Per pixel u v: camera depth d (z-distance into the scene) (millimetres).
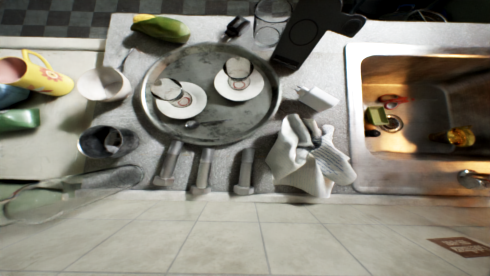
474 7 989
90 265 157
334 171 308
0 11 1409
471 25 417
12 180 482
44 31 1387
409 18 854
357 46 401
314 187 295
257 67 391
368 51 401
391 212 297
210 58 393
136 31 405
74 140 423
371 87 568
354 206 322
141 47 399
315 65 396
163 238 202
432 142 541
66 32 1388
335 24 283
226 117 372
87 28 1395
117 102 378
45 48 470
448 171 359
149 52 397
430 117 554
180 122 369
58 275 144
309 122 302
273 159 326
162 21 342
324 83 389
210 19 412
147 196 329
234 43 403
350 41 407
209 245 191
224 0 1449
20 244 185
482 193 351
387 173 357
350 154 363
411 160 364
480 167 361
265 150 364
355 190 351
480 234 229
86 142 321
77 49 471
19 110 387
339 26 284
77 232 211
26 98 433
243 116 373
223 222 246
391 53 400
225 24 411
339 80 391
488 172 359
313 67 395
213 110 374
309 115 377
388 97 564
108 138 361
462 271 160
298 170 334
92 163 357
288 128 328
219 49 390
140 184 351
